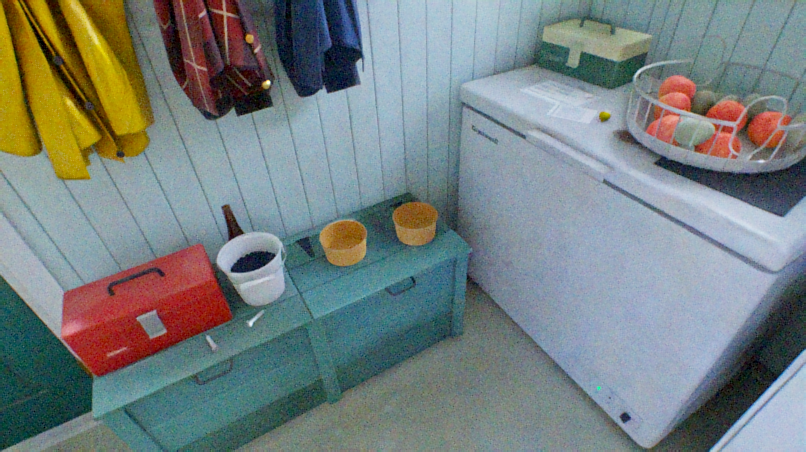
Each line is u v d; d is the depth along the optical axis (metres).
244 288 1.105
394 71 1.327
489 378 1.513
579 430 1.357
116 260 1.203
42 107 0.804
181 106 1.076
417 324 1.487
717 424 1.349
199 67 0.888
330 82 1.156
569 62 1.389
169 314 1.066
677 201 0.896
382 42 1.255
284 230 1.441
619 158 1.008
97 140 0.875
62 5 0.759
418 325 1.494
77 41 0.790
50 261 1.115
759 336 1.147
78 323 0.982
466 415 1.413
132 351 1.067
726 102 1.014
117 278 1.093
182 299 1.063
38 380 1.278
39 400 1.316
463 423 1.392
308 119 1.268
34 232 1.059
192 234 1.278
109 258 1.190
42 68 0.771
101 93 0.840
